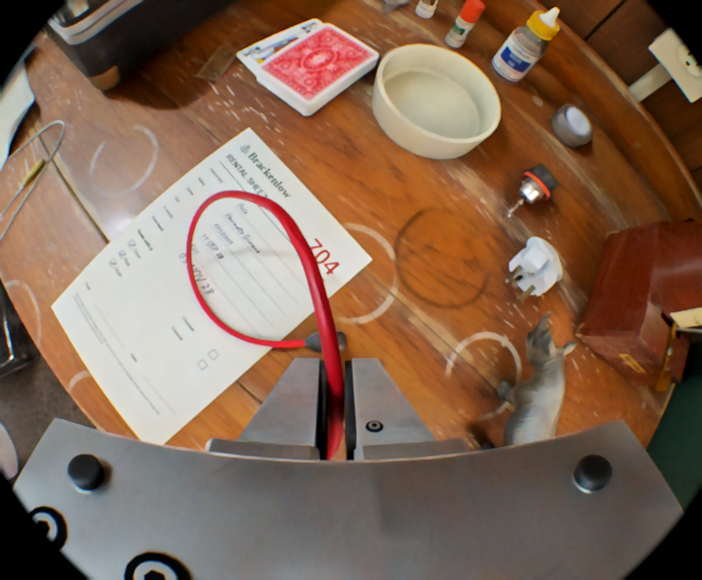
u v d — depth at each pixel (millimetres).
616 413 283
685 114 234
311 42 269
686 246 198
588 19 247
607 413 281
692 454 242
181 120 256
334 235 261
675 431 297
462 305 270
